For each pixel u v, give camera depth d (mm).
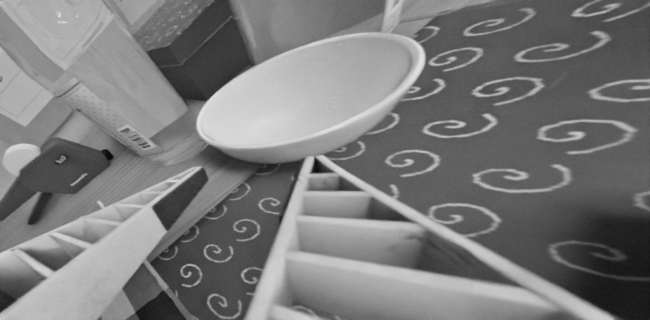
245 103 162
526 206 82
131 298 171
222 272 139
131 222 64
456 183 96
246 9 121
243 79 149
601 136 80
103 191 285
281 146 103
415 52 85
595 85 87
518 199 84
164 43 195
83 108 154
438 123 110
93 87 134
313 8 108
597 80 87
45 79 133
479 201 90
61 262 79
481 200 89
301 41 124
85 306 53
